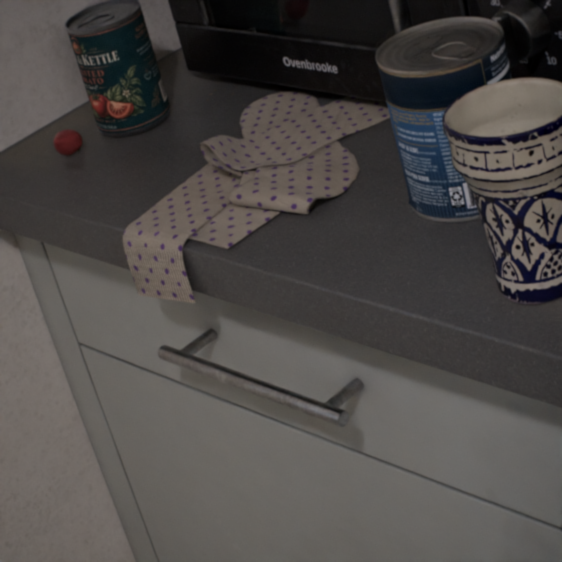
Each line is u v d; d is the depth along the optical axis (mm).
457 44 1000
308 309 1011
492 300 924
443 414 1033
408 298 950
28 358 1409
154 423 1356
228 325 1176
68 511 1481
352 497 1176
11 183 1268
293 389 1156
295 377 1145
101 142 1297
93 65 1259
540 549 1033
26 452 1430
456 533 1097
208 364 1148
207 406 1268
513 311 908
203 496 1362
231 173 1167
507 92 904
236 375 1125
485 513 1058
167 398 1313
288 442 1203
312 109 1240
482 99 904
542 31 1015
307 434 1177
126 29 1248
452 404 1020
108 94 1270
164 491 1415
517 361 882
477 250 981
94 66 1259
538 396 885
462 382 999
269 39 1248
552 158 848
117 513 1524
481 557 1090
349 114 1214
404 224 1036
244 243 1069
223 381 1135
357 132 1186
